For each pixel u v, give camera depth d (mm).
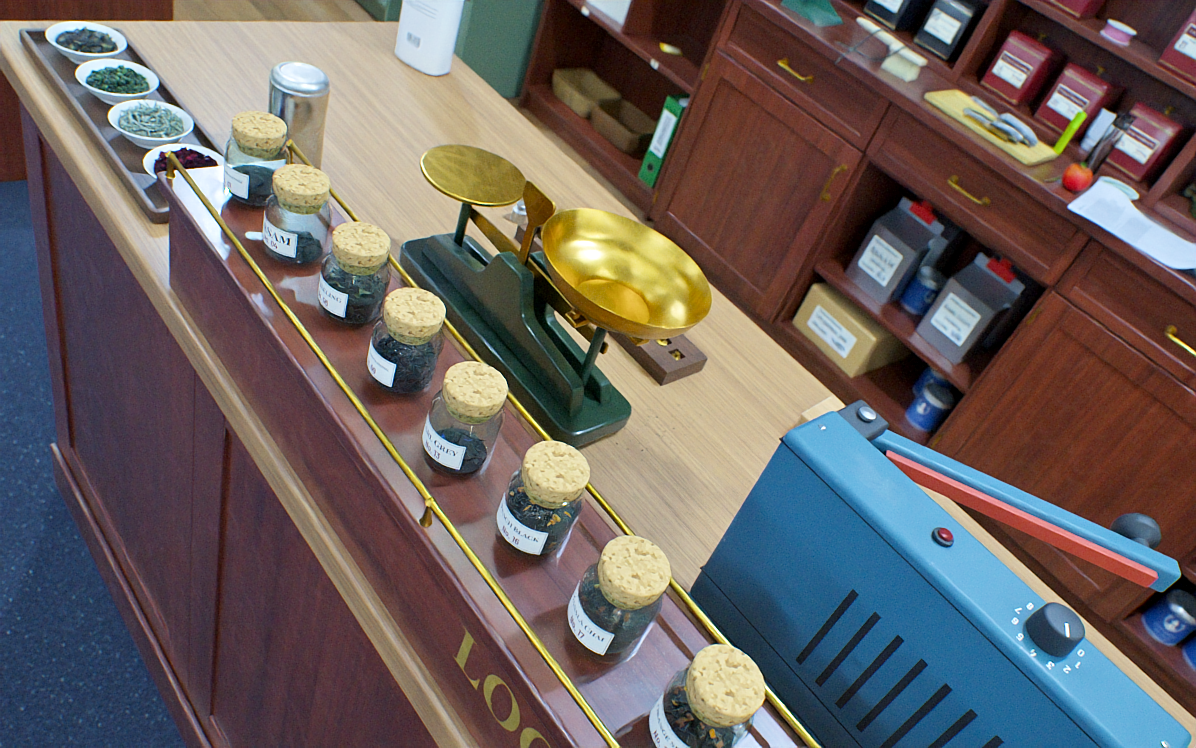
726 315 1208
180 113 1102
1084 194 2106
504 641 592
